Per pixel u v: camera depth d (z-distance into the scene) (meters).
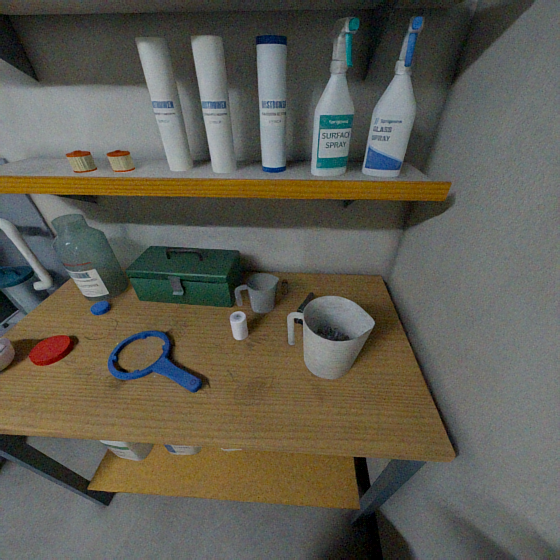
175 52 0.607
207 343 0.722
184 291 0.811
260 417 0.561
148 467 1.066
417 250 0.755
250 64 0.613
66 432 0.539
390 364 0.666
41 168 0.682
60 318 0.801
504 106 0.451
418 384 0.621
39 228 0.922
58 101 0.683
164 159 0.760
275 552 1.024
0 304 1.005
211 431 0.538
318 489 1.007
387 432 0.536
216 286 0.782
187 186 0.548
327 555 1.017
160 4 0.508
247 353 0.694
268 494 0.995
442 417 0.603
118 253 0.987
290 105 0.659
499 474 0.435
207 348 0.708
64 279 1.073
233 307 0.838
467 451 0.514
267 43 0.493
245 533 1.068
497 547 0.434
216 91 0.539
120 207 0.866
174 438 0.528
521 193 0.410
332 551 1.026
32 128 0.728
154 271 0.777
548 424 0.355
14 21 0.589
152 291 0.827
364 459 1.203
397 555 0.820
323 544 1.042
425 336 0.693
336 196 0.544
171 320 0.792
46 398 0.596
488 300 0.472
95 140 0.738
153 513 1.118
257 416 0.562
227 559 1.009
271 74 0.523
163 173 0.640
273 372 0.648
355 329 0.640
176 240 0.935
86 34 0.596
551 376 0.353
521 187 0.411
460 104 0.575
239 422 0.553
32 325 0.778
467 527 0.507
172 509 1.129
